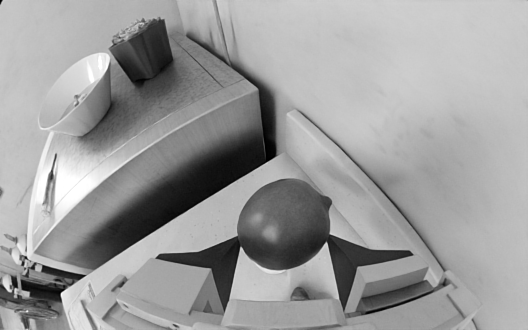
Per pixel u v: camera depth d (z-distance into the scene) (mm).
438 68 64
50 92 152
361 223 195
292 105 233
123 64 224
